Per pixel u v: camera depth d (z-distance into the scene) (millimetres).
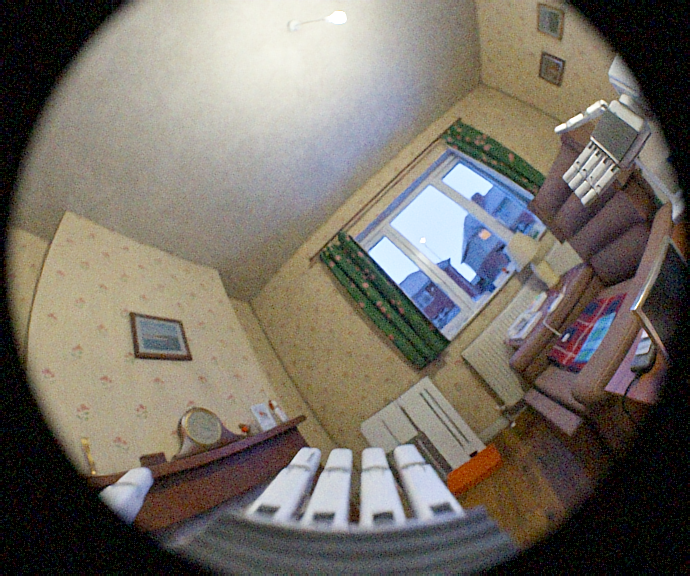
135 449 424
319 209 2274
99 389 464
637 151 121
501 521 440
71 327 490
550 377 650
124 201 1013
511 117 1913
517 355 871
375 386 1749
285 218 2077
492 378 1318
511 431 1103
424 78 1760
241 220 1779
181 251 1567
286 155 1626
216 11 617
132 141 840
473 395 1426
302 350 2106
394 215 2304
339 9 938
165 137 973
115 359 621
